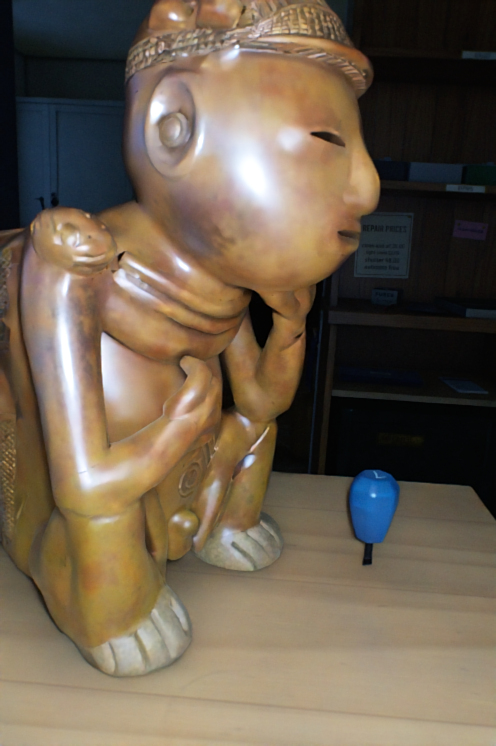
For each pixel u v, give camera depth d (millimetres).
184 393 302
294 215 265
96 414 281
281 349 366
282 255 276
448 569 422
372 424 1646
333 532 466
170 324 311
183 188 268
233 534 408
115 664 303
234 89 252
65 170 5272
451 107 1762
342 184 276
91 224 270
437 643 343
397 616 366
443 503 529
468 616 370
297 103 257
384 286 1891
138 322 298
